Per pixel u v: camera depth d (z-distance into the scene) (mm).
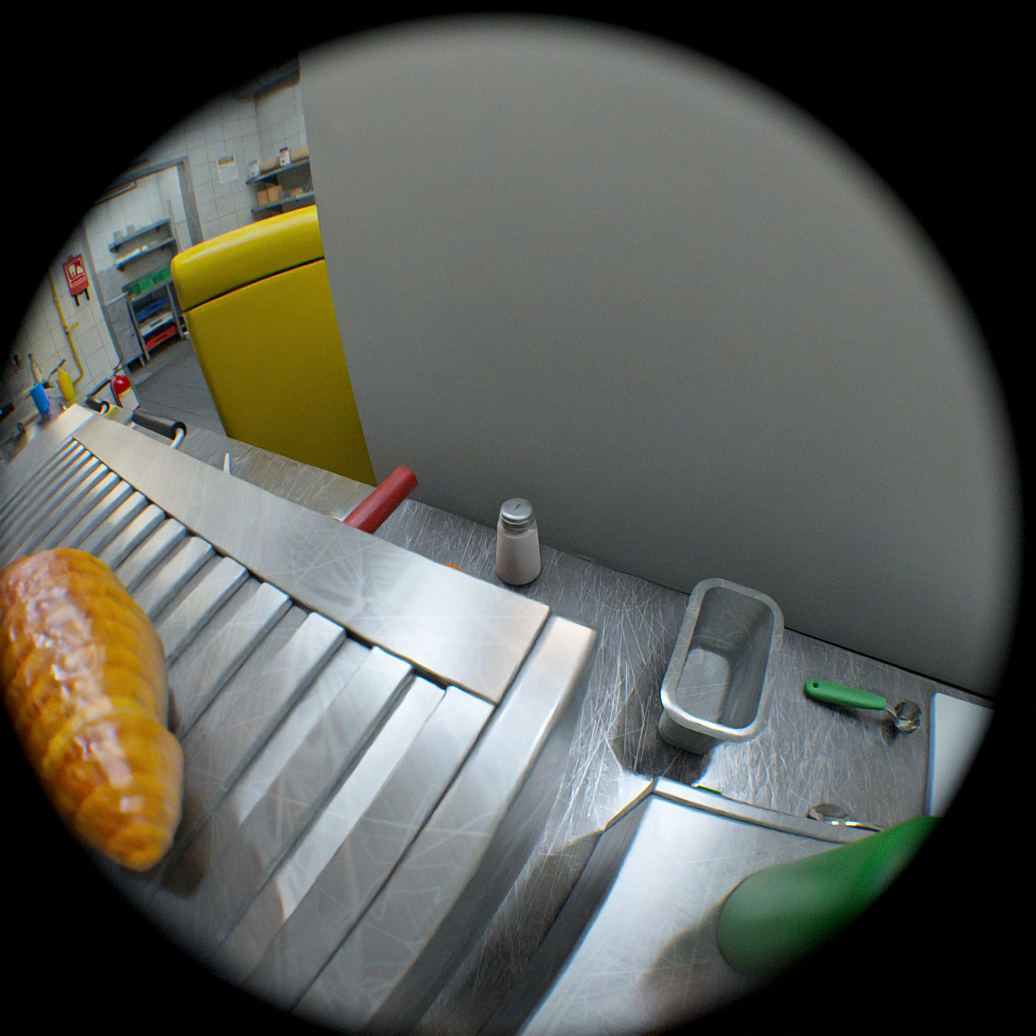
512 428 643
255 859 71
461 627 113
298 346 998
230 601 126
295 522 143
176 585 127
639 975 147
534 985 179
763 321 380
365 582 124
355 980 53
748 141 256
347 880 70
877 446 387
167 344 4610
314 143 425
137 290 3778
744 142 259
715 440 504
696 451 527
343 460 1272
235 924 61
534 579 594
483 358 583
